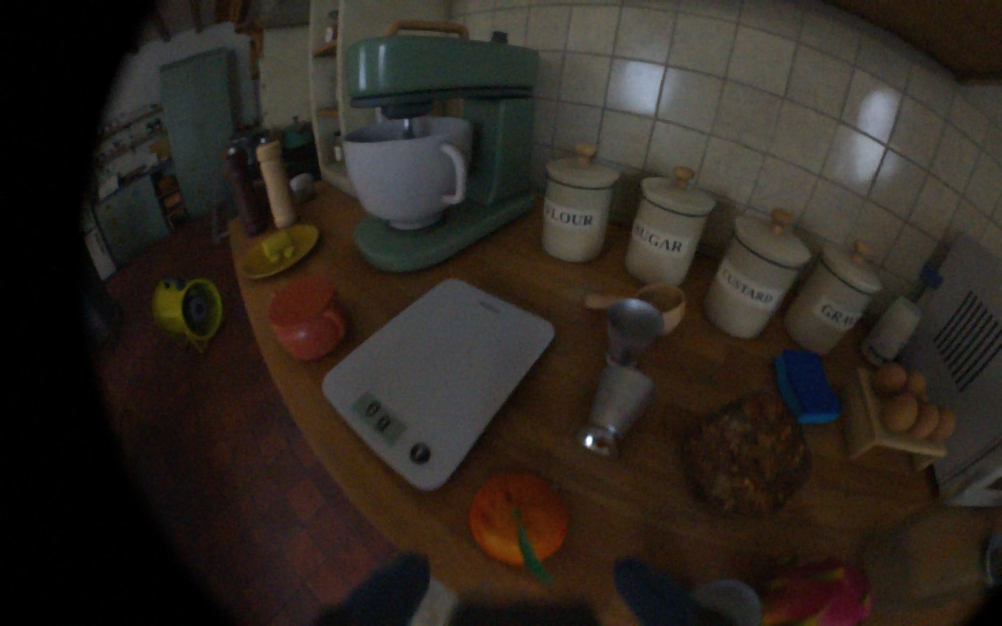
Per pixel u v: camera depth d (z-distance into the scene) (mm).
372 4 344
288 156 807
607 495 197
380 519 134
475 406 228
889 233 374
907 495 159
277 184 355
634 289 435
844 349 380
